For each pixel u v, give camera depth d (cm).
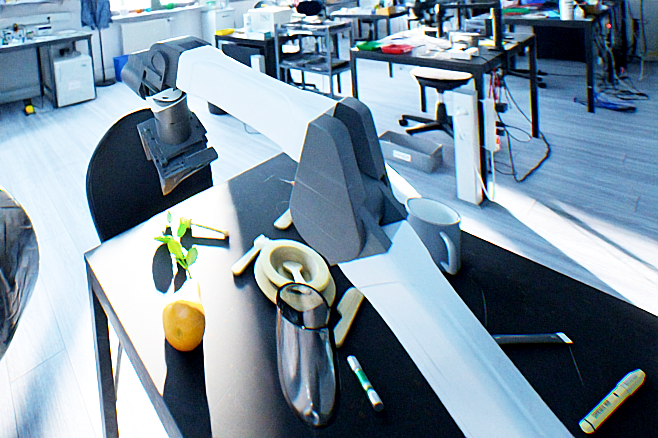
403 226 30.7
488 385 24.3
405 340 27.9
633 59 373.6
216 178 217.1
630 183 179.9
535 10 321.3
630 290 124.2
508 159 210.4
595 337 47.6
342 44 574.8
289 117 33.6
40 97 422.8
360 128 33.0
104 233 98.5
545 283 56.0
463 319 26.6
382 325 51.6
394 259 27.8
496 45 197.4
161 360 49.5
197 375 47.2
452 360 25.6
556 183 184.9
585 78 330.9
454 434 39.1
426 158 203.3
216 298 58.4
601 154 207.3
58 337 125.1
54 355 119.0
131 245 72.1
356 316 53.3
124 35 489.3
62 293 143.4
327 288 57.1
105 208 101.5
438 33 224.7
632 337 47.2
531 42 224.8
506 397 23.9
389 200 31.8
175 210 82.0
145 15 521.0
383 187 32.6
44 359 118.0
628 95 285.3
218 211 80.3
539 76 346.9
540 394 42.0
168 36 542.9
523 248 145.8
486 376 24.5
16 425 100.4
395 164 215.4
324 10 555.6
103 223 99.4
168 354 50.2
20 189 223.8
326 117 31.3
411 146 226.3
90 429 98.1
